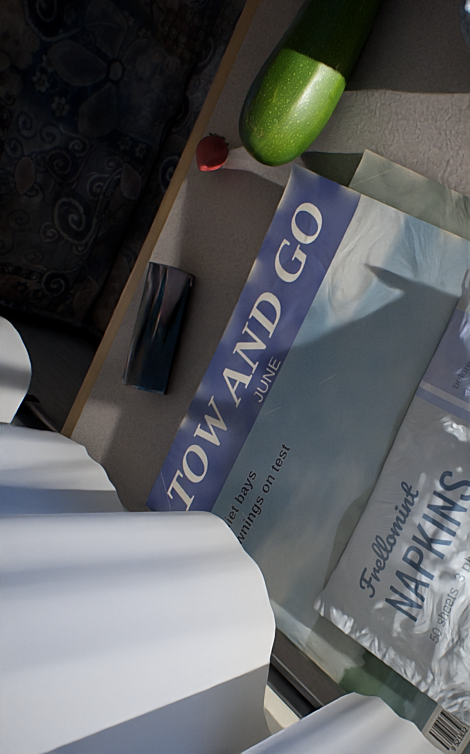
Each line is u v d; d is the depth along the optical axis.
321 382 0.440
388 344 0.416
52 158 0.819
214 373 0.489
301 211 0.455
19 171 0.798
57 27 0.749
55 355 0.868
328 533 0.430
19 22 0.721
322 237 0.446
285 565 0.445
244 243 0.493
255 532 0.460
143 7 0.800
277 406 0.457
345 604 0.412
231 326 0.483
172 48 0.852
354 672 0.413
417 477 0.381
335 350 0.436
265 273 0.469
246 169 0.497
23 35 0.730
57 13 0.741
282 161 0.446
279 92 0.419
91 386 0.572
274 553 0.450
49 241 0.867
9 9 0.708
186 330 0.517
